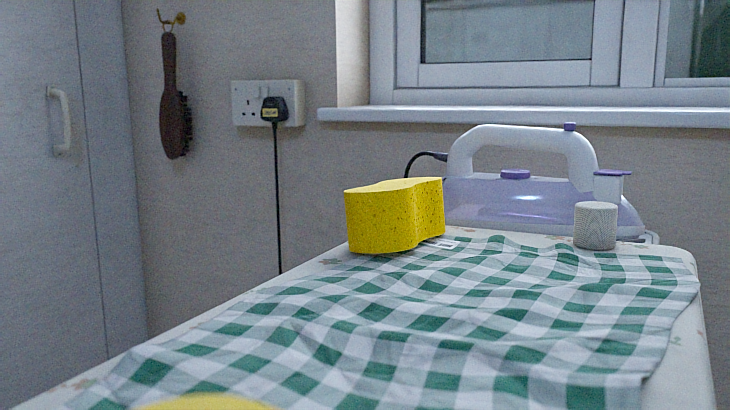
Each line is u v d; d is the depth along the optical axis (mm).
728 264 917
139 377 397
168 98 1256
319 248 1225
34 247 1190
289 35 1170
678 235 940
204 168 1316
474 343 425
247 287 1322
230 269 1334
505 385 373
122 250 1386
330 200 1195
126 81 1361
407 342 431
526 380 378
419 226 703
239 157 1271
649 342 445
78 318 1294
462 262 635
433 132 1080
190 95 1298
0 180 1120
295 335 460
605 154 964
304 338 456
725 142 891
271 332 468
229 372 407
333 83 1148
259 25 1195
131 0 1321
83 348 1311
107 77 1314
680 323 483
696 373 400
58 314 1250
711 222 917
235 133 1265
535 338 453
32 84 1162
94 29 1276
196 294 1389
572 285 569
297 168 1215
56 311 1245
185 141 1288
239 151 1268
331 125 1165
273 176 1243
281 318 492
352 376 399
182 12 1268
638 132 939
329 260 666
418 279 583
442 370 404
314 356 429
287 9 1162
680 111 885
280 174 1234
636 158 946
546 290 537
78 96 1254
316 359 425
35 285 1198
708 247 925
